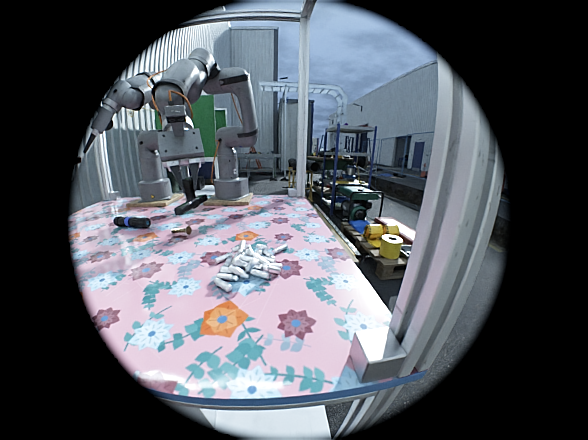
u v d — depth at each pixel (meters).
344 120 6.764
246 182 0.841
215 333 0.219
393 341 0.172
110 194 0.838
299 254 0.404
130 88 0.527
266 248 0.406
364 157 11.144
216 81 0.588
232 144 0.735
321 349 0.204
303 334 0.223
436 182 0.132
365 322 0.239
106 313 0.225
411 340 0.154
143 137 0.689
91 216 0.611
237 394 0.156
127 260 0.359
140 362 0.171
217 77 0.582
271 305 0.268
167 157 0.422
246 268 0.322
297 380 0.171
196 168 0.453
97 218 0.592
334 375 0.175
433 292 0.134
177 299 0.269
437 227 0.141
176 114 0.373
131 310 0.239
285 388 0.164
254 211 0.691
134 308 0.243
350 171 3.334
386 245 1.567
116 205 0.753
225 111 3.867
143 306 0.249
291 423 0.483
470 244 0.126
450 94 0.110
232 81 0.580
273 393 0.159
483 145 0.097
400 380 0.169
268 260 0.362
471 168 0.102
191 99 0.508
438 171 0.129
